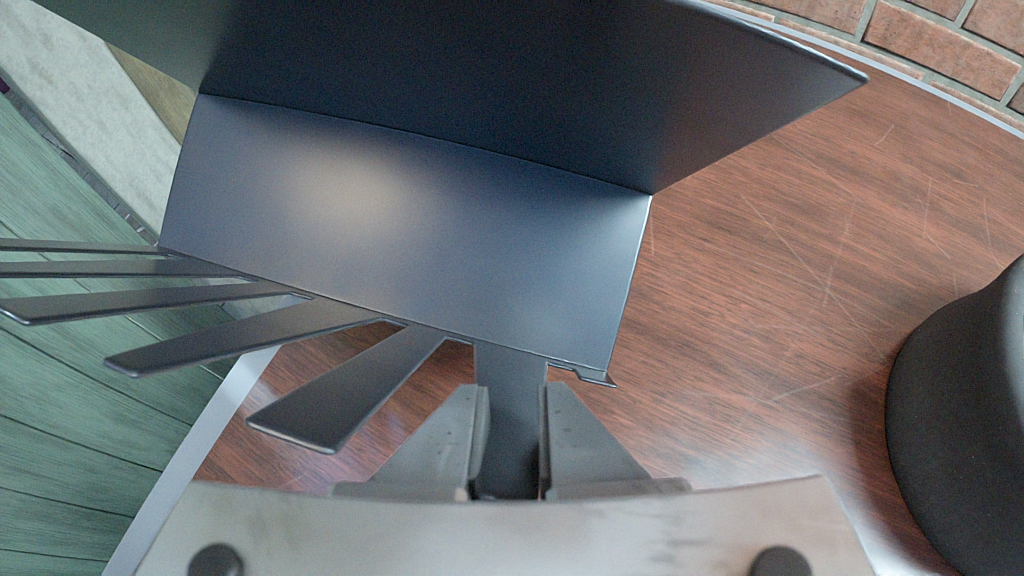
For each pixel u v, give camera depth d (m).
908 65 0.494
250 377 0.315
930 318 0.262
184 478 0.281
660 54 0.090
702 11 0.071
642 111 0.124
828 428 0.260
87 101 0.394
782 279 0.313
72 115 0.384
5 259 0.394
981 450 0.174
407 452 0.084
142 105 0.457
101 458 0.590
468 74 0.130
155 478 0.706
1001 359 0.167
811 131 0.380
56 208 0.437
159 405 0.679
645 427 0.275
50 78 0.347
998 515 0.165
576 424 0.089
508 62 0.115
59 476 0.522
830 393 0.270
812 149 0.370
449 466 0.081
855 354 0.280
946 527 0.197
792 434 0.261
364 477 0.274
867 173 0.353
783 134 0.380
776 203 0.345
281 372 0.313
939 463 0.202
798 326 0.295
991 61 0.414
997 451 0.163
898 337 0.281
